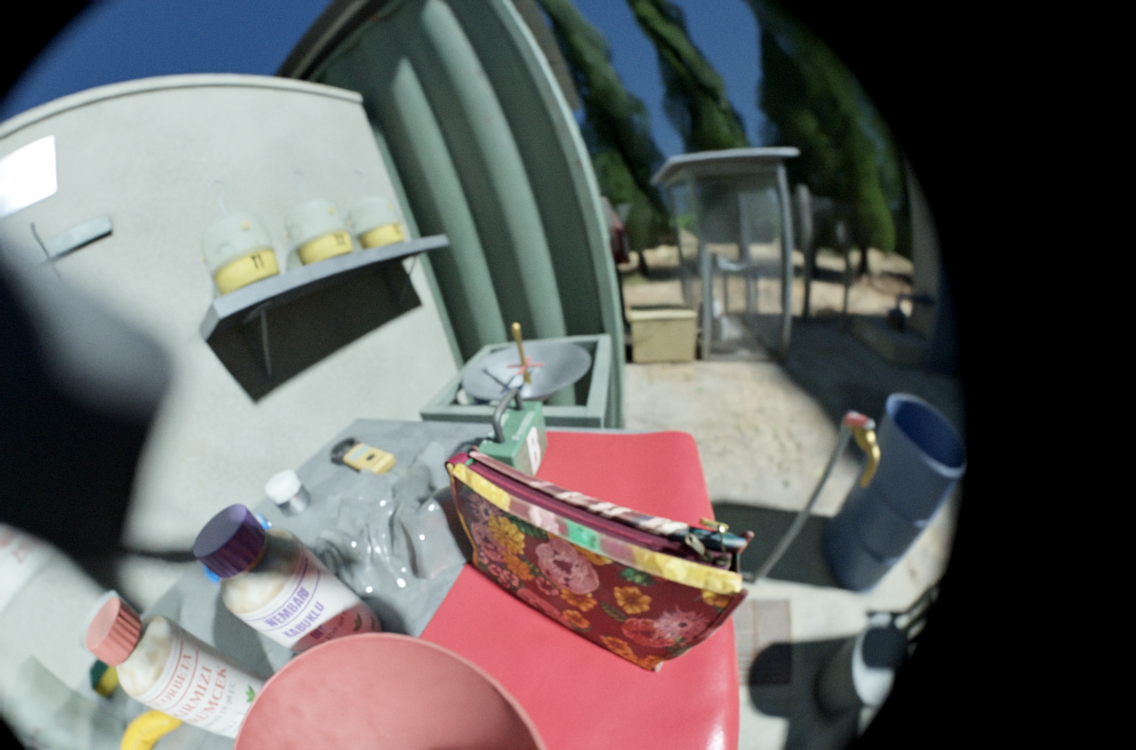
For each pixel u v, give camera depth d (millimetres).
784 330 1122
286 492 406
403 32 477
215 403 489
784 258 901
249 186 482
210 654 130
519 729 61
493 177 730
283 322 609
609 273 718
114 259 281
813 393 867
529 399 603
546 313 912
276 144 505
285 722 76
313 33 482
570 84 1267
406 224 983
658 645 104
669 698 90
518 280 900
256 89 399
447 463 228
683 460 252
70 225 180
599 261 715
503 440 297
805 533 472
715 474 955
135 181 265
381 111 736
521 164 675
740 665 334
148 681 71
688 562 89
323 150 623
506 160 676
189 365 440
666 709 85
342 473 494
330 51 621
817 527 442
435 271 1066
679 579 88
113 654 63
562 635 170
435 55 510
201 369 462
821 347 1050
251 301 378
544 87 469
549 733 107
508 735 62
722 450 1030
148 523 355
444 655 94
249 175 474
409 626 220
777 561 495
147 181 287
